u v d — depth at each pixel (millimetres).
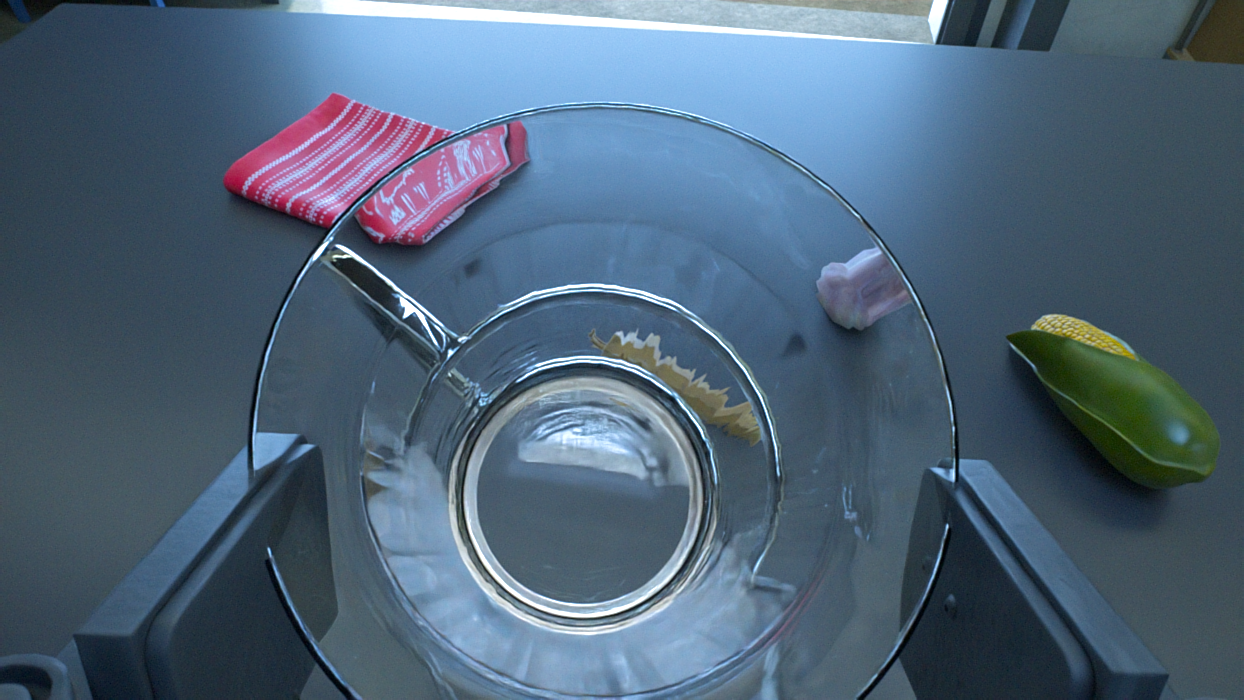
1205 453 450
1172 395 462
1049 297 613
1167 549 460
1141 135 780
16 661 66
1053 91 841
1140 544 463
